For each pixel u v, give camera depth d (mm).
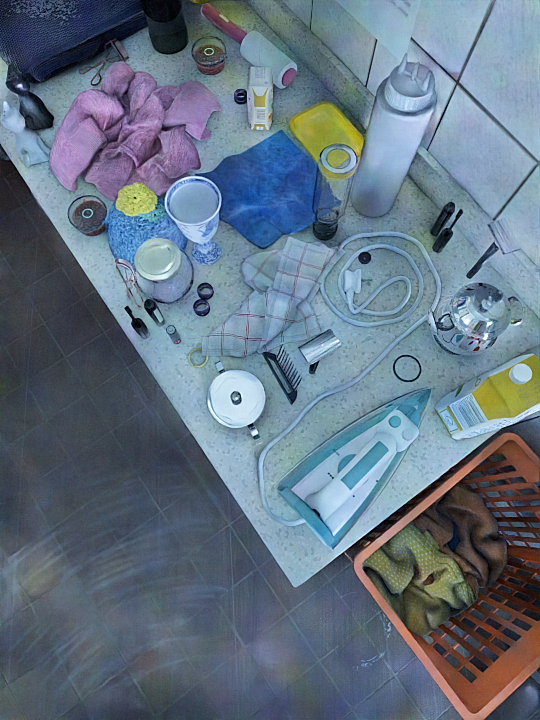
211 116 882
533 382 546
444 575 1222
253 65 895
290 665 1415
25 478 1567
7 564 1495
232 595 1468
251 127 863
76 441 1598
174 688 1401
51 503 1545
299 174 833
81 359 1675
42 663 1420
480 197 753
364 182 745
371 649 1425
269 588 1472
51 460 1582
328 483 577
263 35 934
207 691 1399
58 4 893
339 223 819
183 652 1427
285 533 685
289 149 856
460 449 715
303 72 908
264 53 864
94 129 801
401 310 776
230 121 878
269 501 697
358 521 659
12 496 1552
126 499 1547
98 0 897
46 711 1386
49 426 1612
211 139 868
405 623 1213
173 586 1476
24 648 1431
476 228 773
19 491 1555
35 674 1412
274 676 1407
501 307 652
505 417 545
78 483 1561
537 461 983
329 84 882
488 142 677
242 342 757
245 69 911
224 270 797
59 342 1693
